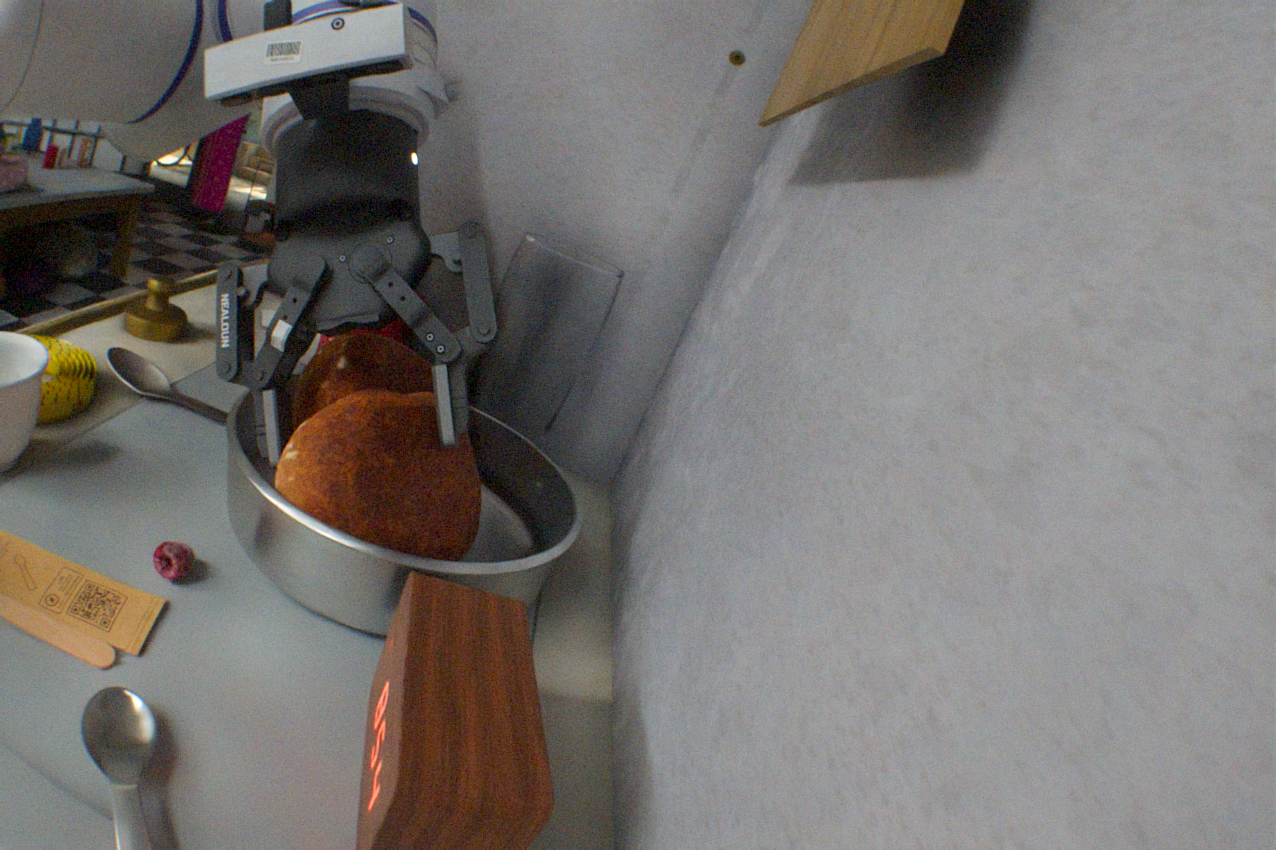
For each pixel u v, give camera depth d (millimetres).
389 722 178
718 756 185
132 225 2277
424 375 367
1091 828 61
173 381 398
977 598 111
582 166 468
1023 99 140
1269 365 56
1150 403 82
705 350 415
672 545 324
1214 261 70
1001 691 94
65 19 167
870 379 190
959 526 126
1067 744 74
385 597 262
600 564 434
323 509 248
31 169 1789
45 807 123
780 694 169
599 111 452
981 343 139
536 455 411
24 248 2046
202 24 258
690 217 481
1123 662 70
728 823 160
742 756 172
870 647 139
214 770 179
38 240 2097
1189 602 62
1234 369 63
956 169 172
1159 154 86
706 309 457
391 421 281
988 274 143
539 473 407
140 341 423
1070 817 66
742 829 152
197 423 368
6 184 1392
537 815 156
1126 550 78
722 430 318
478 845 158
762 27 424
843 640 151
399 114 278
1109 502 86
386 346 338
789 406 247
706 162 465
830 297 244
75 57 188
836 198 274
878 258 212
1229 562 57
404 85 271
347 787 202
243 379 281
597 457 550
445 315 509
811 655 163
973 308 146
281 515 250
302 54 208
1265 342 57
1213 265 70
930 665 116
